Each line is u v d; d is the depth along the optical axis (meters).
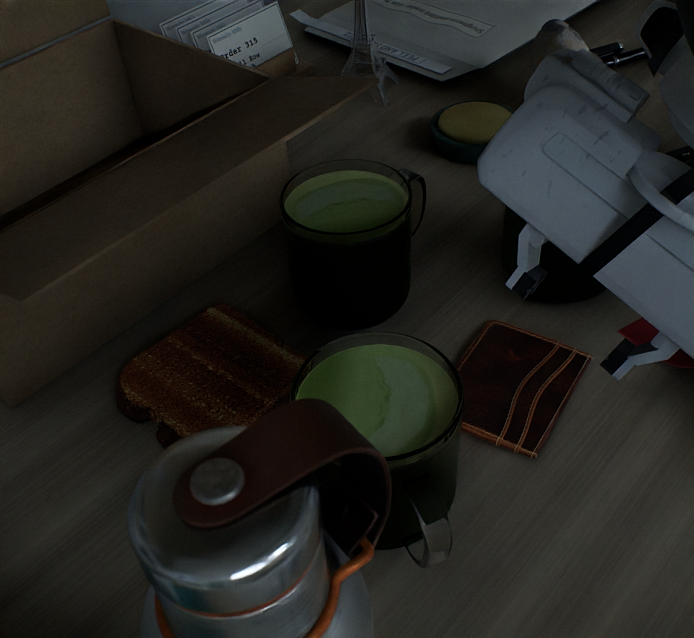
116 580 0.457
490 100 0.813
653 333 0.565
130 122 0.769
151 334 0.600
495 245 0.648
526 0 0.927
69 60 0.693
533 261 0.496
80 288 0.553
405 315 0.596
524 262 0.490
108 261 0.562
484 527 0.465
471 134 0.723
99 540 0.476
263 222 0.670
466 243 0.652
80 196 0.503
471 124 0.733
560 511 0.469
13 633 0.438
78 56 0.698
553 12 0.906
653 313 0.444
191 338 0.575
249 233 0.663
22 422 0.546
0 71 0.651
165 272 0.609
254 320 0.603
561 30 0.727
